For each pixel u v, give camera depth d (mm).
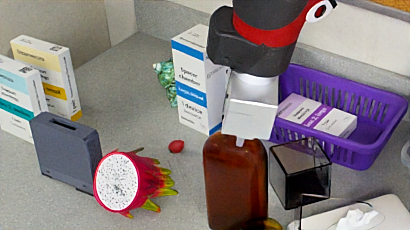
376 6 1270
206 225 1092
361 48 1352
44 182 1130
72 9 1479
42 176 1141
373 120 1339
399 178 1231
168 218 1095
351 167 1231
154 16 1496
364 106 1395
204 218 1103
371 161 1228
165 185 1082
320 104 1334
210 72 1206
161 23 1499
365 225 1051
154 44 1503
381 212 1078
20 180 1128
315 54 1377
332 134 1191
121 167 1042
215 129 1280
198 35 1213
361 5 1281
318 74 1344
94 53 1581
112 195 1046
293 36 853
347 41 1356
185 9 1458
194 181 1169
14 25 1353
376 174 1233
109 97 1333
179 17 1469
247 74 887
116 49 1472
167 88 1360
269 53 852
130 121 1281
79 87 1349
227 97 883
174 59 1215
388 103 1316
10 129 1213
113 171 1048
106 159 1055
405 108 1277
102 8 1561
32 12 1384
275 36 834
